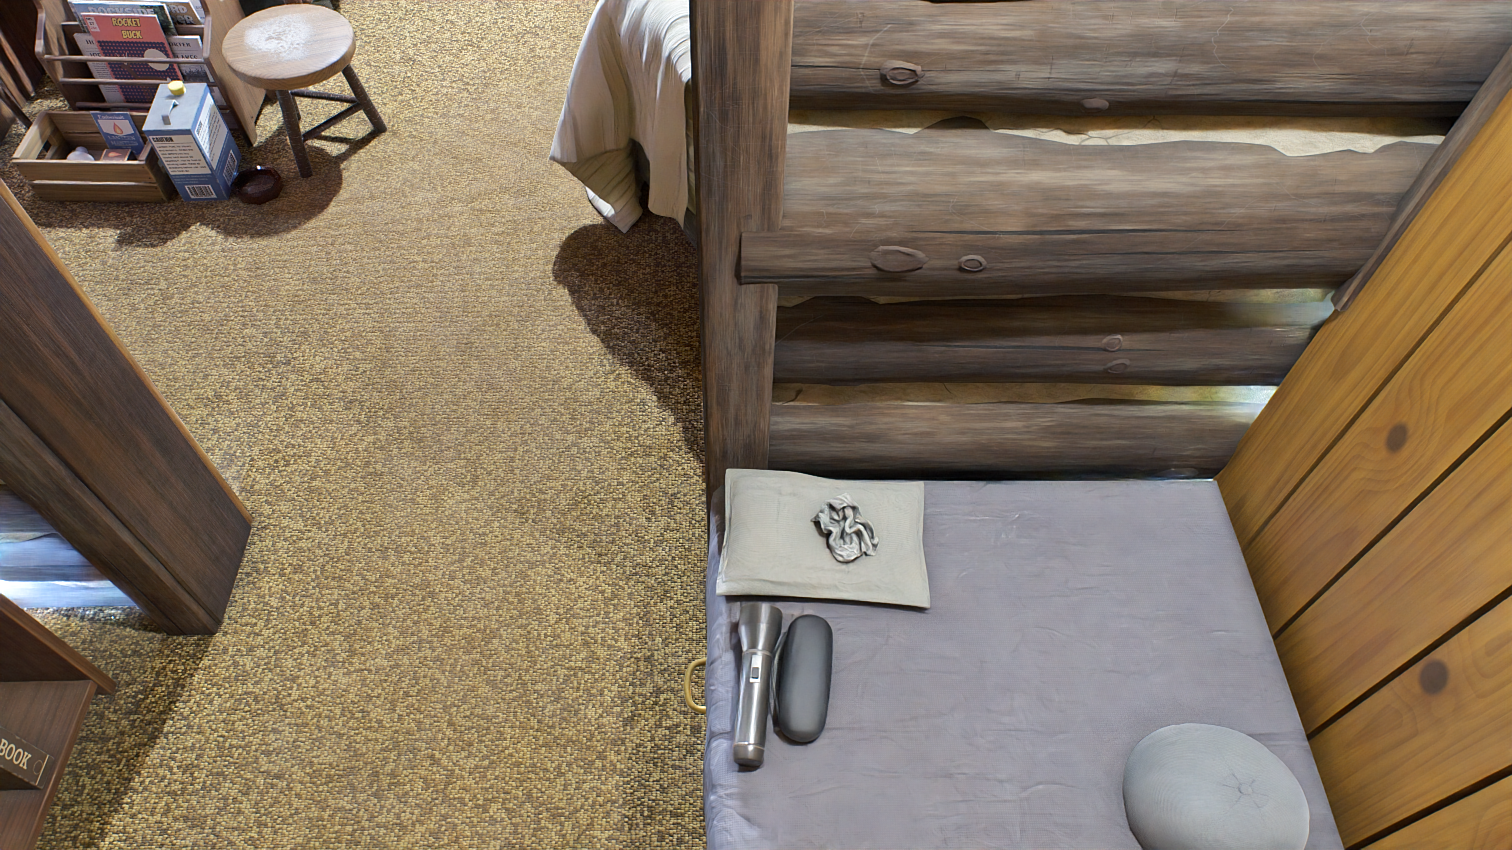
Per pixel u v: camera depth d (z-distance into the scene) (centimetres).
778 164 103.2
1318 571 128.6
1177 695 129.1
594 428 219.2
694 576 199.1
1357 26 98.7
